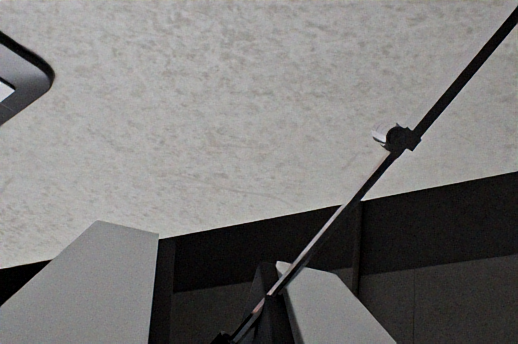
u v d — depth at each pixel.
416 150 0.294
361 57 0.258
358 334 0.073
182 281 2.213
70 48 0.274
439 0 0.235
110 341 0.058
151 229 0.370
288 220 2.142
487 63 0.253
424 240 1.941
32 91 0.291
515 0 0.078
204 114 0.294
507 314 1.723
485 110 0.271
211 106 0.290
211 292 2.135
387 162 0.078
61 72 0.285
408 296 1.874
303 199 0.332
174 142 0.311
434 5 0.236
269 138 0.301
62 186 0.349
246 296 2.065
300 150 0.304
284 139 0.300
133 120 0.303
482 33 0.079
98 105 0.298
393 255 1.962
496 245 1.832
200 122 0.298
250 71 0.271
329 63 0.263
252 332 0.081
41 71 0.281
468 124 0.278
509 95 0.264
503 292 1.757
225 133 0.302
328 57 0.260
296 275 0.079
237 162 0.316
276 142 0.302
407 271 1.916
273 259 2.089
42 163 0.336
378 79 0.266
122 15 0.258
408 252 1.944
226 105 0.288
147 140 0.312
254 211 0.345
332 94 0.275
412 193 2.043
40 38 0.272
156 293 0.072
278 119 0.290
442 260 1.882
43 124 0.313
